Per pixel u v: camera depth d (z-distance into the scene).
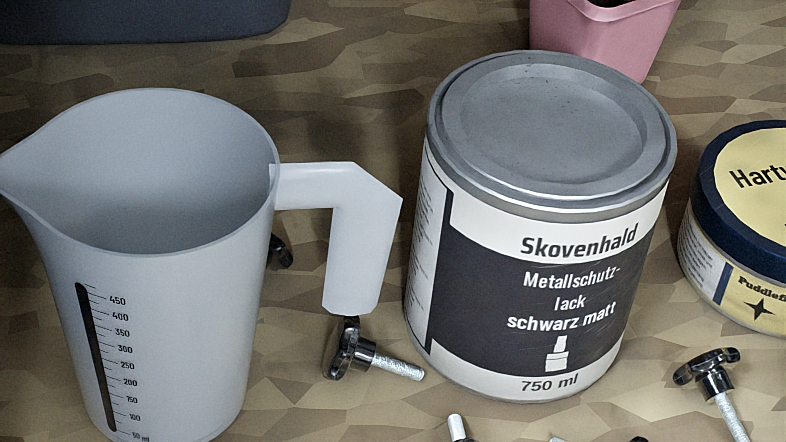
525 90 0.555
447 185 0.518
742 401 0.591
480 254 0.523
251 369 0.581
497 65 0.554
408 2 0.793
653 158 0.519
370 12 0.783
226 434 0.555
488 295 0.535
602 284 0.532
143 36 0.735
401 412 0.571
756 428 0.580
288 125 0.702
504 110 0.544
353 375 0.583
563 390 0.574
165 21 0.730
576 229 0.504
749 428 0.580
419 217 0.555
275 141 0.692
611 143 0.534
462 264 0.533
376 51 0.755
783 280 0.590
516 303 0.533
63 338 0.585
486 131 0.533
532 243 0.509
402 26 0.775
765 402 0.591
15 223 0.634
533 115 0.543
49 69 0.720
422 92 0.732
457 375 0.575
